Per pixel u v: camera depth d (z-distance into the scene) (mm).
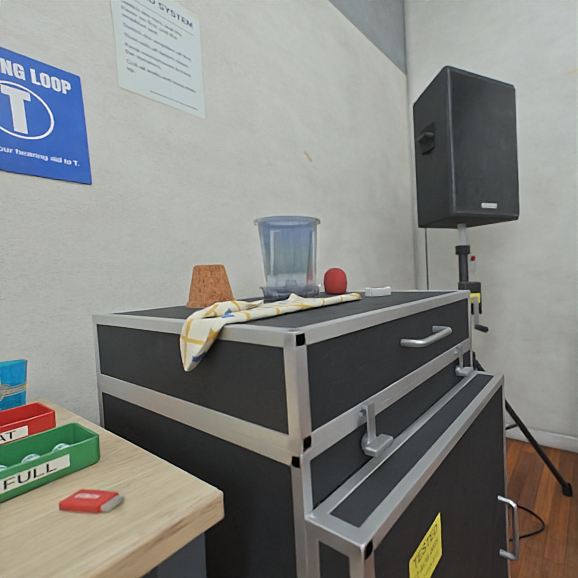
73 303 752
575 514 1305
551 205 1720
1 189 671
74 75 761
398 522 370
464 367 730
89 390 773
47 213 721
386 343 495
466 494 558
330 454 389
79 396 759
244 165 1120
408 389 546
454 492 513
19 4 703
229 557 436
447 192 1276
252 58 1153
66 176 744
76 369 755
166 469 408
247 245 1127
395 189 1960
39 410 563
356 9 1667
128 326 557
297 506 357
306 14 1375
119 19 837
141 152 867
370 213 1741
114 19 829
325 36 1470
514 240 1829
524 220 1795
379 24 1845
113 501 346
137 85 863
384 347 490
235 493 421
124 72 841
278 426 368
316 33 1422
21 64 697
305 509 353
